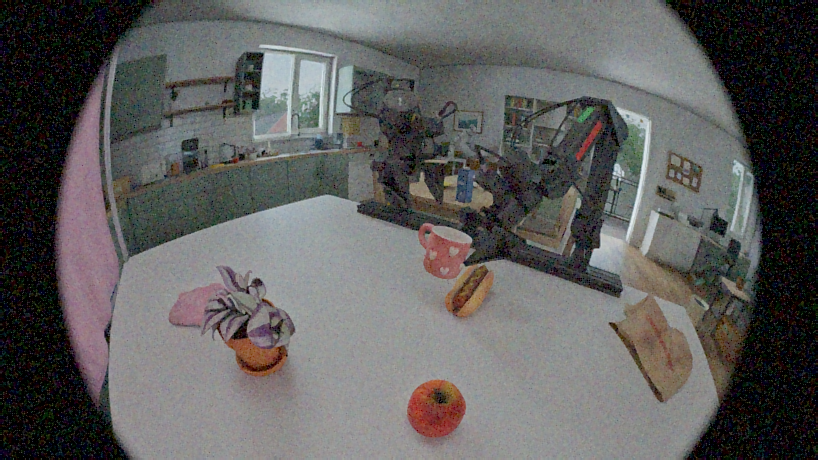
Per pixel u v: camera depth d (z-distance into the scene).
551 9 1.323
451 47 3.076
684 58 0.698
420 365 0.323
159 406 0.149
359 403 0.257
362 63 3.267
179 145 1.643
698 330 1.038
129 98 0.787
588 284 0.510
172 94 1.265
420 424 0.200
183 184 1.472
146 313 0.290
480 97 3.975
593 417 0.205
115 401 0.098
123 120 0.826
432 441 0.213
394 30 2.555
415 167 0.445
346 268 0.559
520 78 3.405
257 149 2.492
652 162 2.455
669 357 0.230
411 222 0.798
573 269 0.537
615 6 0.771
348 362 0.318
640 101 2.223
